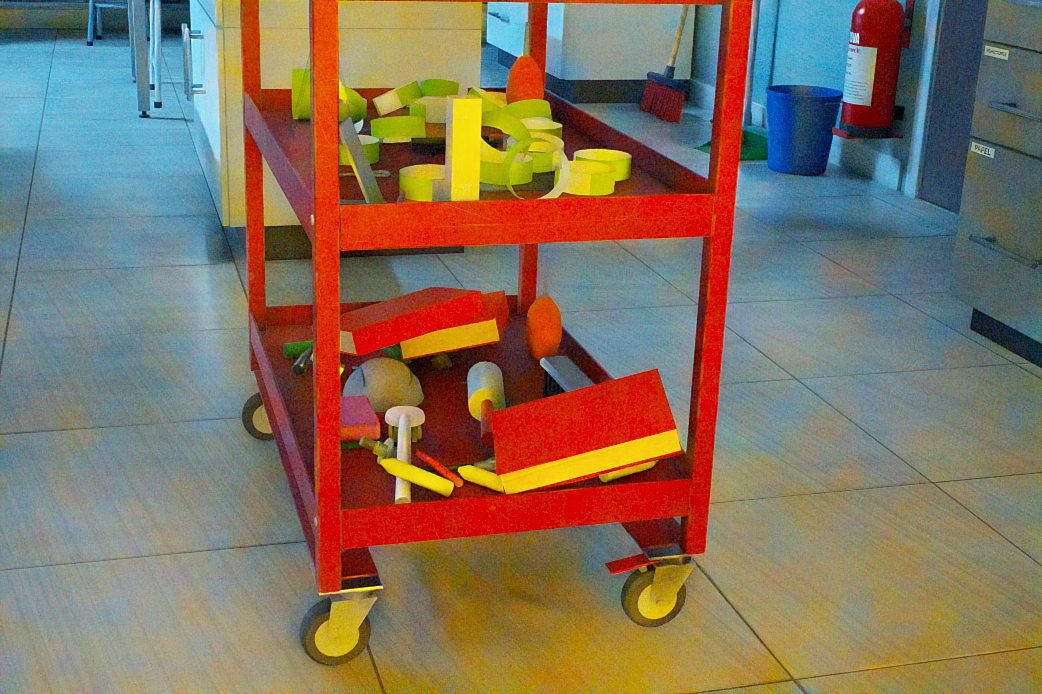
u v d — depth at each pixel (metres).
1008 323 2.652
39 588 1.733
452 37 3.105
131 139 4.388
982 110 2.693
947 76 3.841
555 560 1.854
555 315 2.051
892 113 4.023
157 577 1.770
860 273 3.245
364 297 2.920
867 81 3.965
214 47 3.024
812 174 4.266
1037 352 2.665
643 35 5.349
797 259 3.337
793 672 1.617
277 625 1.672
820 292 3.082
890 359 2.675
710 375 1.577
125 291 2.896
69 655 1.593
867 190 4.095
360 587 1.541
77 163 4.031
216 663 1.589
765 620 1.727
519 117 1.894
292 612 1.701
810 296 3.051
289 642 1.637
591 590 1.781
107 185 3.786
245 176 2.072
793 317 2.904
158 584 1.754
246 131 2.047
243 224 3.106
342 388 1.931
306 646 1.569
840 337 2.790
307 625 1.563
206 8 3.185
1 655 1.587
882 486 2.121
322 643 1.573
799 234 3.570
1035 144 2.545
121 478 2.043
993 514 2.042
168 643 1.625
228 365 2.505
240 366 2.502
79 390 2.363
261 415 2.168
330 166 1.382
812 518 2.004
